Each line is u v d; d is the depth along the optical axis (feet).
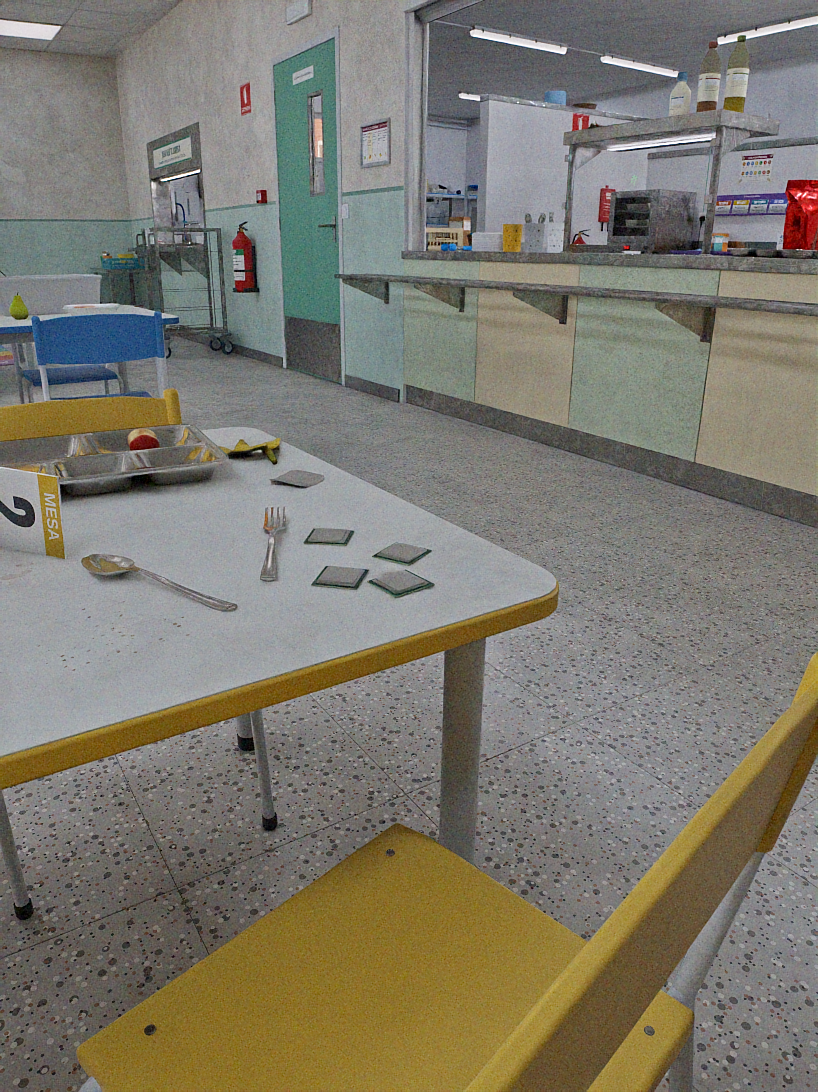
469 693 2.435
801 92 25.728
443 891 2.199
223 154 20.285
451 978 1.938
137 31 23.600
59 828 4.011
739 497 9.261
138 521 2.788
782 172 16.182
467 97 33.053
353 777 4.447
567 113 21.884
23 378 18.020
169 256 24.577
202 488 3.173
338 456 11.276
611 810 4.189
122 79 26.662
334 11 14.466
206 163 21.422
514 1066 0.746
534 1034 0.772
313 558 2.467
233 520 2.804
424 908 2.144
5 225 26.786
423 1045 1.769
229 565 2.408
